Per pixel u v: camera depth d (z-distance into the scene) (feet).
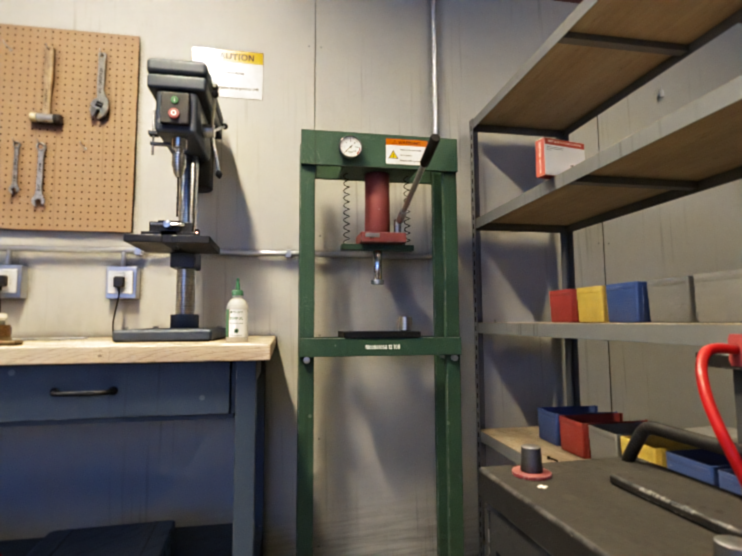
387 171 5.516
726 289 3.312
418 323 6.461
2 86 5.740
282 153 6.342
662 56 4.966
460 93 6.878
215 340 4.644
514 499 1.250
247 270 6.126
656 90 7.469
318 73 6.532
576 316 5.114
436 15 6.923
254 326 6.078
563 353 6.793
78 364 3.732
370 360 6.301
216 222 6.112
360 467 6.154
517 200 5.254
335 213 6.397
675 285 3.771
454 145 5.557
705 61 7.683
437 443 5.652
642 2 4.121
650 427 1.418
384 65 6.711
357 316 6.324
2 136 5.690
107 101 5.848
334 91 6.549
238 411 3.907
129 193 5.884
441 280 5.842
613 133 7.262
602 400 6.834
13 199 5.649
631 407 6.902
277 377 6.071
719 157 3.956
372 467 6.180
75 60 5.913
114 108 5.943
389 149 5.411
